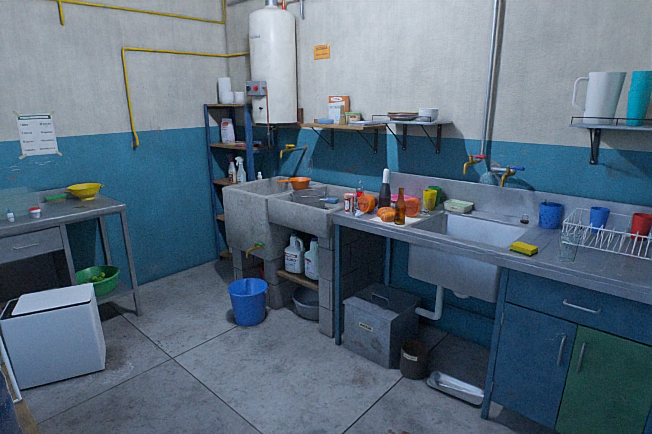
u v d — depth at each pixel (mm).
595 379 1547
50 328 2112
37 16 2504
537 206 2094
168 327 2760
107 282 2749
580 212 1962
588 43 1801
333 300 2548
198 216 3701
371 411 1999
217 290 3302
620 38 1717
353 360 2399
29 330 2067
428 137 2454
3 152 2513
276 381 2222
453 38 2213
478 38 2124
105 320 2847
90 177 2940
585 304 1514
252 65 2869
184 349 2513
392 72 2519
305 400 2078
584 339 1544
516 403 1800
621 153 1811
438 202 2416
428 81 2371
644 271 1481
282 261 2929
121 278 3262
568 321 1575
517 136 2105
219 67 3566
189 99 3412
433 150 2451
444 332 2678
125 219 2702
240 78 3541
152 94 3166
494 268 1773
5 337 2024
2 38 2394
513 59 2032
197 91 3453
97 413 1983
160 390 2150
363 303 2402
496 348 1809
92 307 2217
